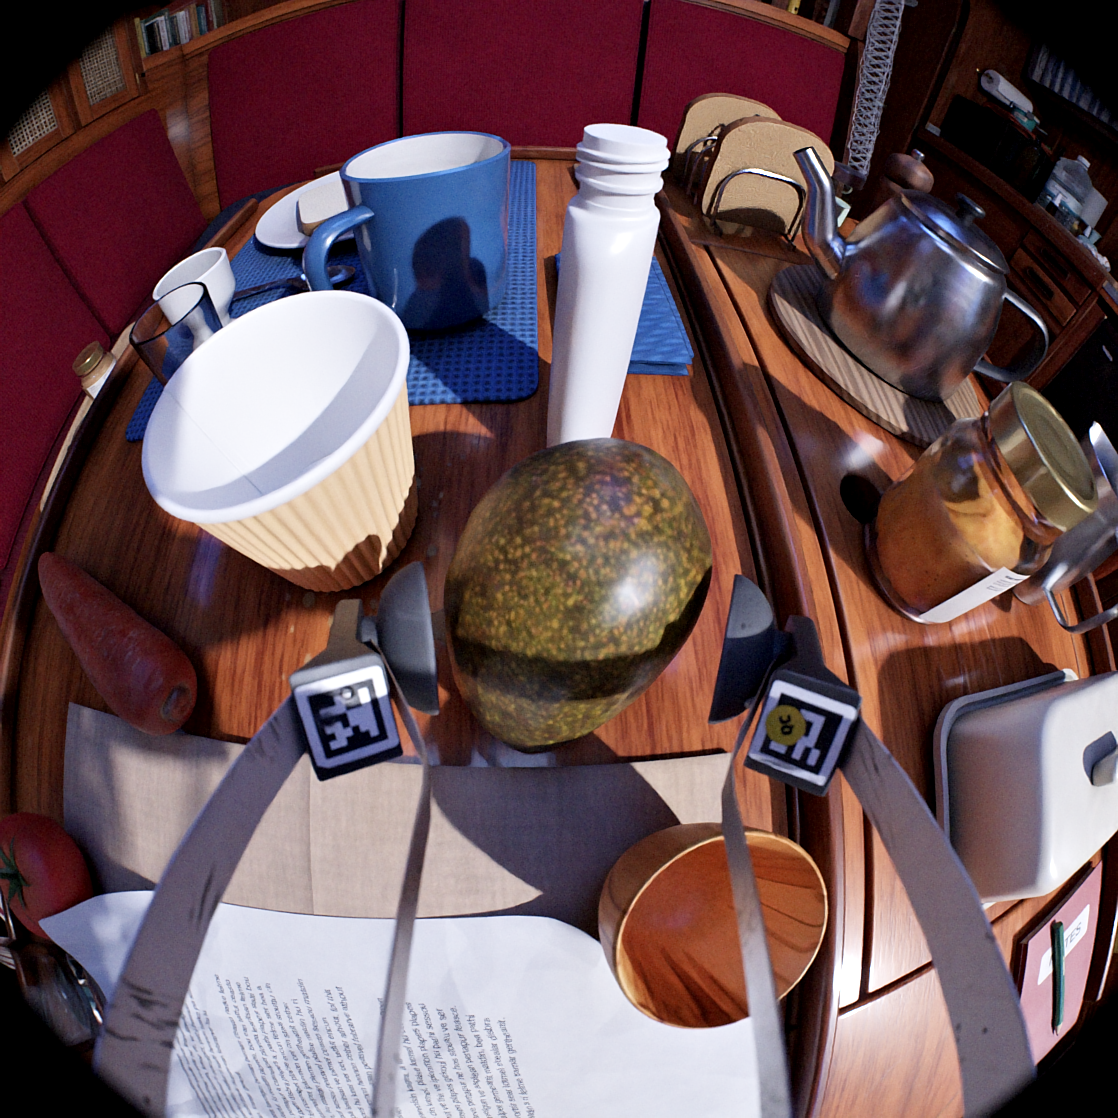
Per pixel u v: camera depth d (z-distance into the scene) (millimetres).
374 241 173
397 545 172
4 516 399
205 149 725
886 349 225
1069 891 113
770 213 308
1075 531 147
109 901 85
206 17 399
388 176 187
